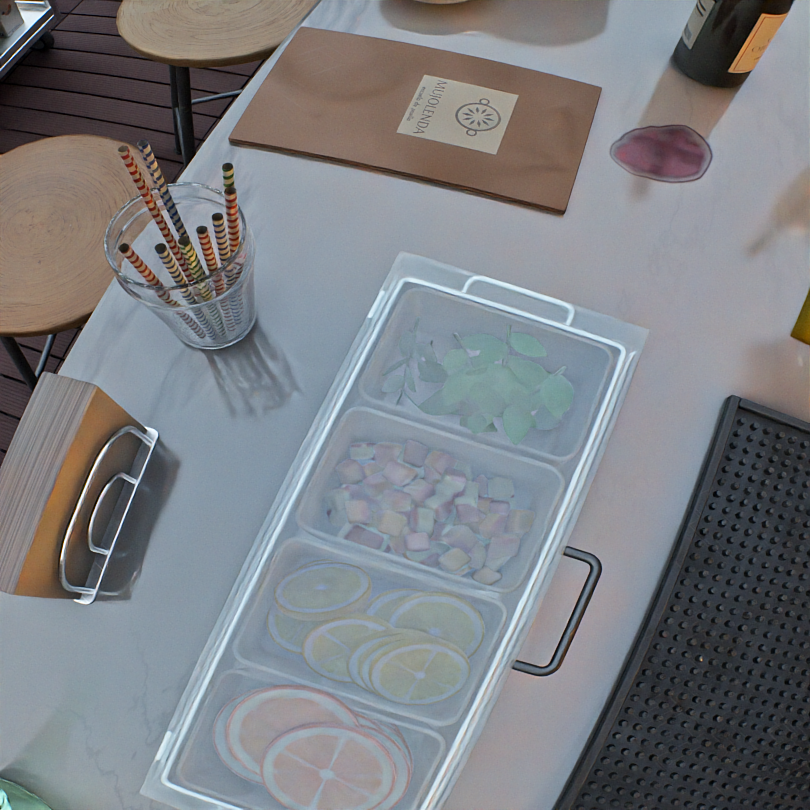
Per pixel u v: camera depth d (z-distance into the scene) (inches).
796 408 24.82
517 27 28.21
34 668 22.35
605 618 23.18
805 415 24.77
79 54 69.88
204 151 26.42
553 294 25.44
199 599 23.02
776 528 23.65
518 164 26.24
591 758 21.82
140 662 22.54
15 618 22.68
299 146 26.20
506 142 26.44
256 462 23.98
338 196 26.07
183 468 23.88
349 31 27.91
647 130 27.14
